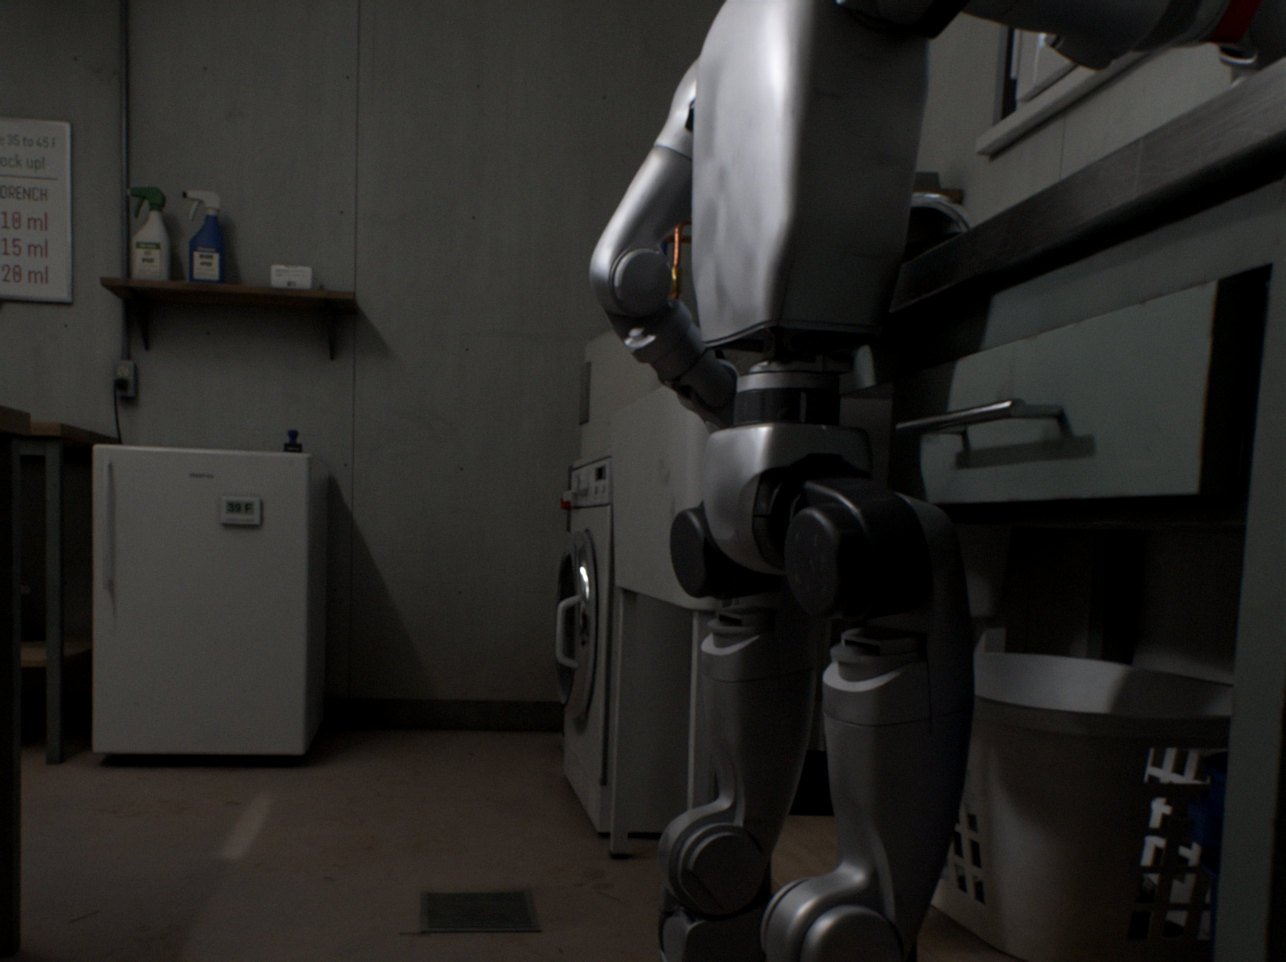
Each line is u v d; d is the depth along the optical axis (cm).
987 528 166.8
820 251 88.7
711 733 112.9
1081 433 70.9
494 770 313.9
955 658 86.4
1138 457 65.3
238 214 353.5
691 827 110.6
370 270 358.5
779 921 90.0
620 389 318.4
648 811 249.0
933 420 81.2
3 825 173.3
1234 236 60.1
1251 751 57.2
